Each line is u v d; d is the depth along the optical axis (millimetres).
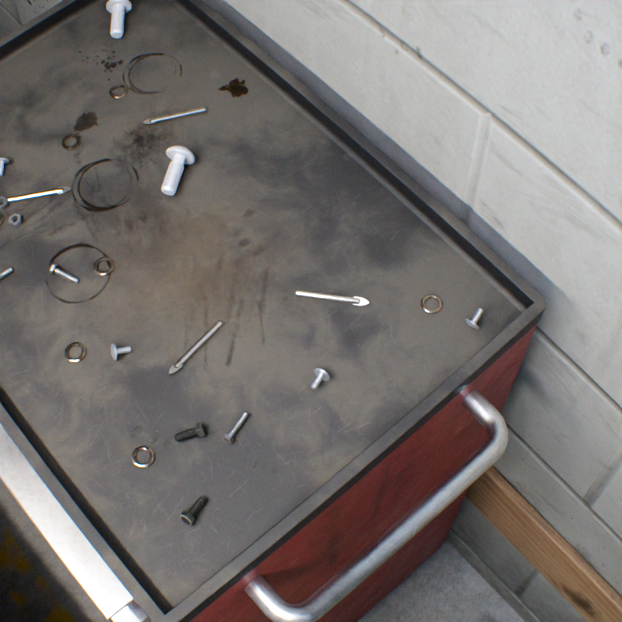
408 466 1011
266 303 975
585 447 1155
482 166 984
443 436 1030
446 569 1779
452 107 959
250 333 959
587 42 744
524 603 1677
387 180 1039
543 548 1401
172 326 964
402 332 957
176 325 964
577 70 775
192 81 1116
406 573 1598
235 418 917
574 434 1159
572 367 1074
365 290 980
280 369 940
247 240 1010
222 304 975
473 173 1007
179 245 1009
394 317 965
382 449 877
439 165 1046
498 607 1740
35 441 907
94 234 1017
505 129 915
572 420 1143
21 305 978
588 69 764
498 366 985
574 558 1342
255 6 1152
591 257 920
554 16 756
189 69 1126
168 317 969
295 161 1058
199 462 897
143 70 1127
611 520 1208
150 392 931
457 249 1001
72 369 943
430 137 1026
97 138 1079
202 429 897
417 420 890
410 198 1024
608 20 708
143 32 1157
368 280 986
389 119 1071
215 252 1004
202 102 1100
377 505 1040
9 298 982
